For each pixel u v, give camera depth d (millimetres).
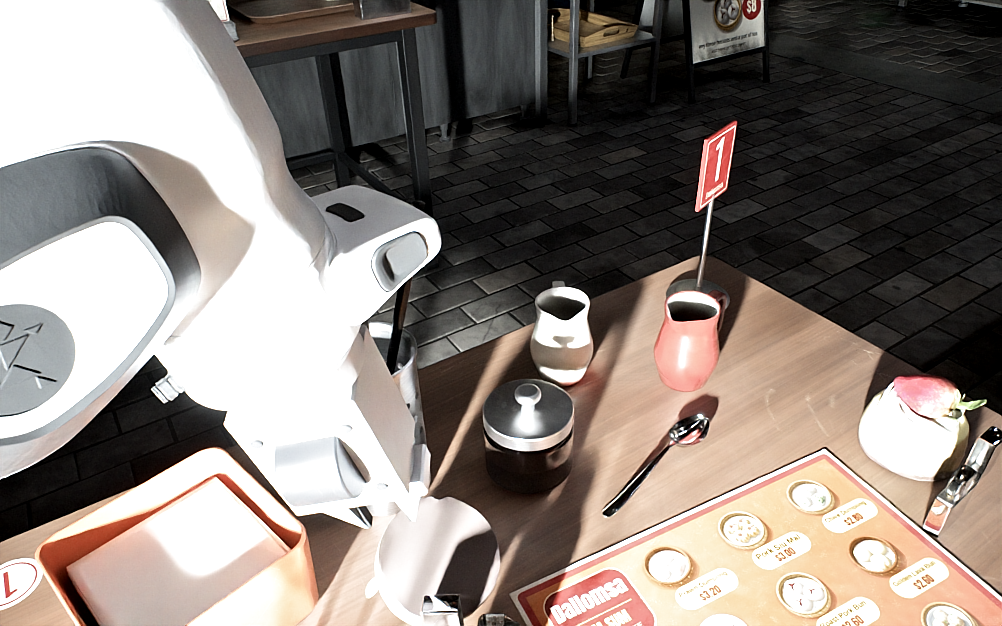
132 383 1897
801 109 3462
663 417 652
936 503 526
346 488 349
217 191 247
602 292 2198
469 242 2476
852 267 2289
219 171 245
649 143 3156
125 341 221
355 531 556
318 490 348
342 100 2812
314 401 325
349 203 351
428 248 345
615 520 559
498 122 3406
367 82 2834
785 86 3743
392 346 533
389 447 371
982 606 491
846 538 539
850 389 677
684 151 3073
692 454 614
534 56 3206
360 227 328
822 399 666
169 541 489
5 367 197
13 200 195
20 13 196
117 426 1767
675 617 490
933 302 2120
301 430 345
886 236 2442
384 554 456
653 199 2710
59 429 213
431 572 460
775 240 2434
